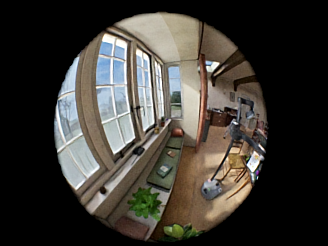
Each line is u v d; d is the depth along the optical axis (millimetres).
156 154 1234
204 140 2046
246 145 1171
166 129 1863
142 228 172
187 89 1453
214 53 818
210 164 1238
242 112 2603
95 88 319
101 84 367
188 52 825
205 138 2009
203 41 568
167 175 771
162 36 460
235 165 580
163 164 946
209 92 2977
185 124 1797
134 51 514
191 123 1720
